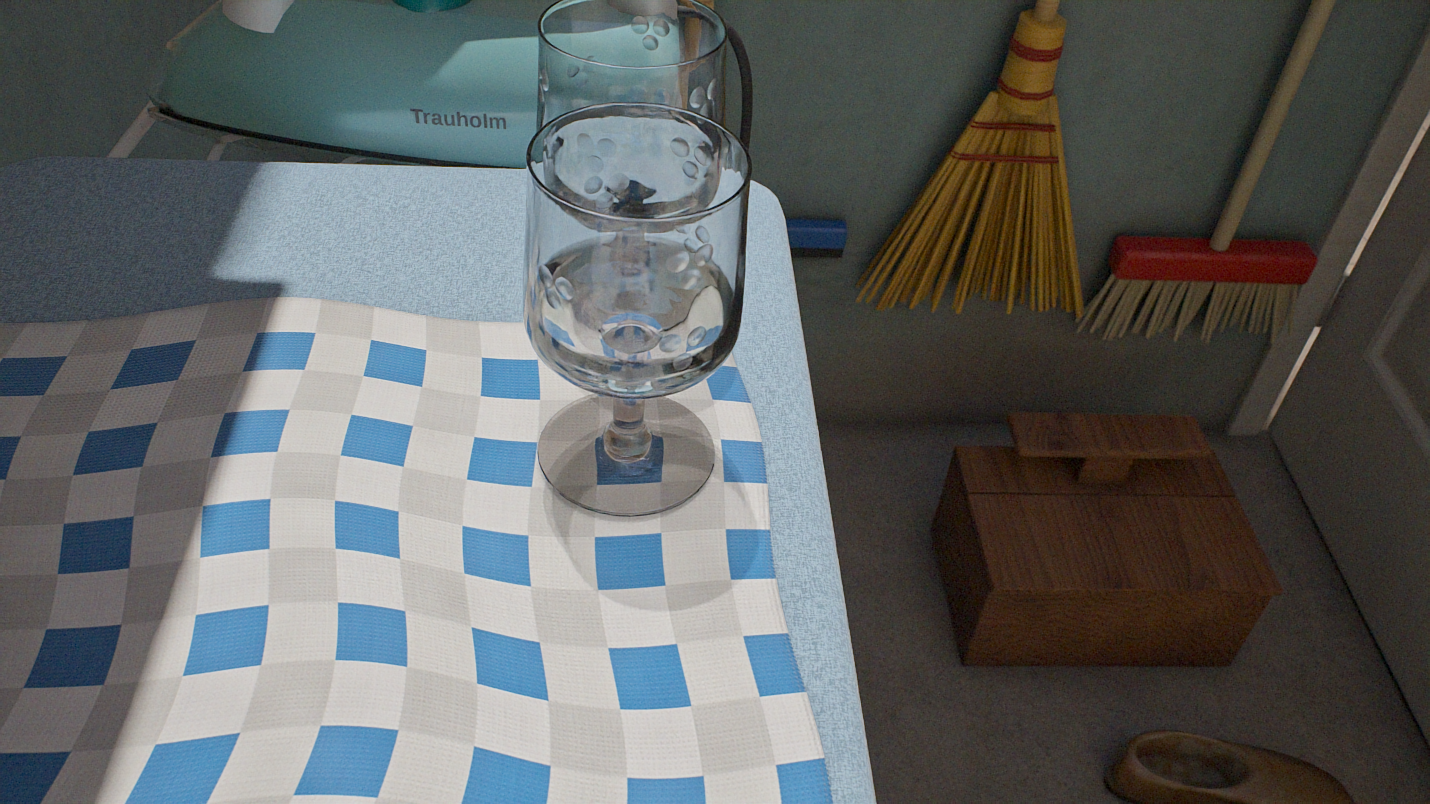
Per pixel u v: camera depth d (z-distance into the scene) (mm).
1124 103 1420
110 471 420
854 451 1716
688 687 370
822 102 1402
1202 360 1708
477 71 576
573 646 378
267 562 396
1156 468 1496
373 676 366
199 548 398
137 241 522
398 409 453
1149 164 1480
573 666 373
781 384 478
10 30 730
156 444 432
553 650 377
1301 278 1543
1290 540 1644
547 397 463
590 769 347
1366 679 1479
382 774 342
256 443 435
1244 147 1469
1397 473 1485
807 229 1490
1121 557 1384
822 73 1377
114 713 351
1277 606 1556
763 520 422
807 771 350
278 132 609
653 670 374
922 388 1721
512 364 475
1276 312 1590
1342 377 1611
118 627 374
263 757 343
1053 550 1385
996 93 1356
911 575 1554
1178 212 1531
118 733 347
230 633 374
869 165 1463
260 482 422
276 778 339
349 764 344
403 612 384
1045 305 1541
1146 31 1359
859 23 1337
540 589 394
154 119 640
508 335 488
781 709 365
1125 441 1430
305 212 545
